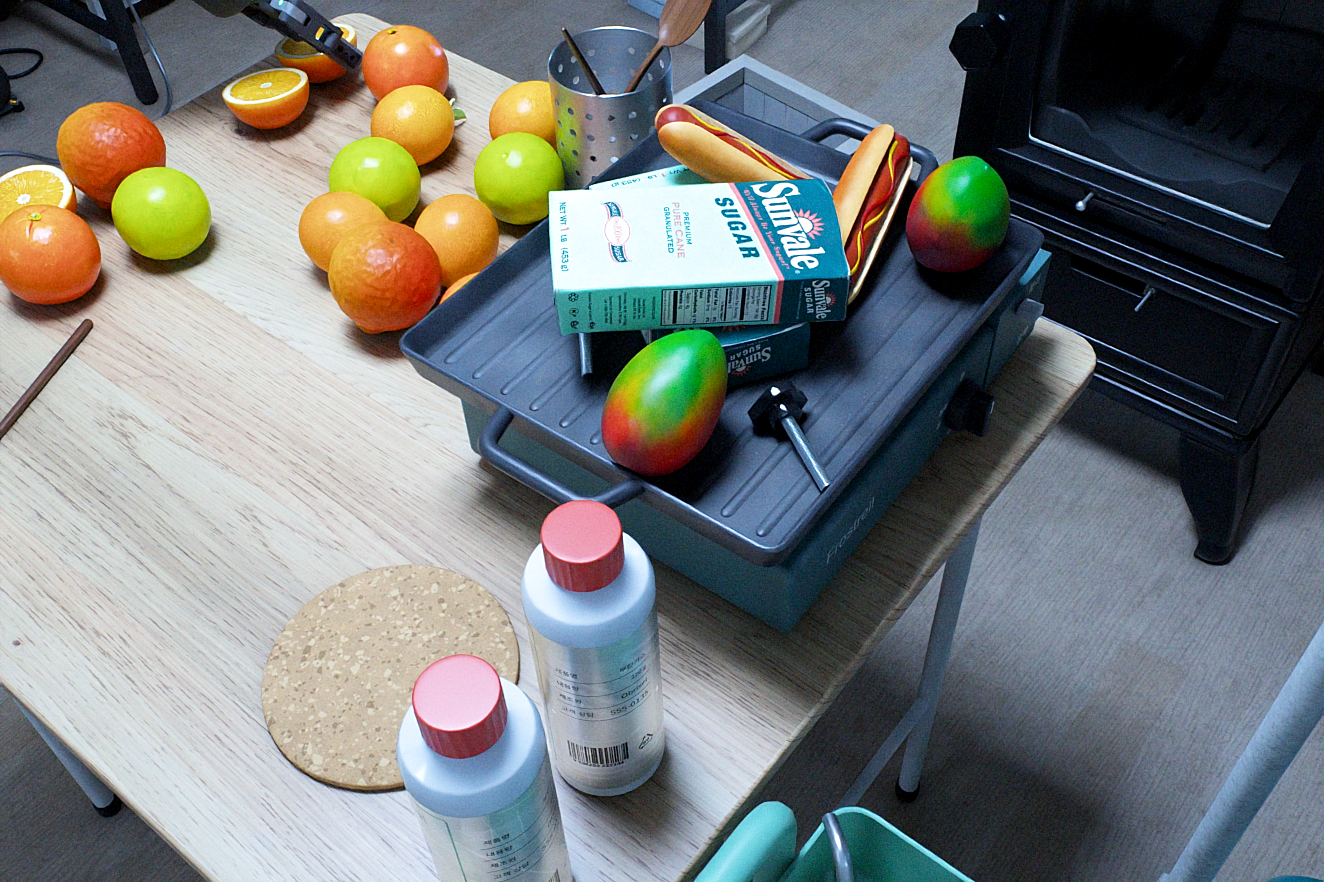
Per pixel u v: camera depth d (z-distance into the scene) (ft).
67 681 2.712
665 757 2.543
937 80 8.197
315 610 2.770
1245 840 4.841
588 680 2.173
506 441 2.886
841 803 4.212
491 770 1.891
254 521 2.977
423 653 2.688
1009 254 2.890
